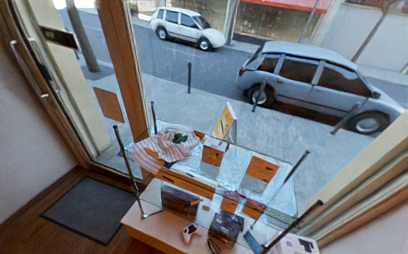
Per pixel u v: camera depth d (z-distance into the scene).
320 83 3.556
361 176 1.107
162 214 1.381
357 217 1.035
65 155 1.844
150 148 0.789
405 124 0.973
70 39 0.984
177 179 1.068
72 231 1.556
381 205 0.913
